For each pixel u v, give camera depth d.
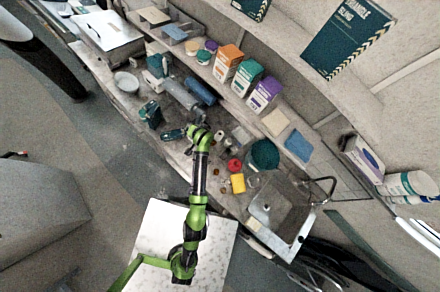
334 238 1.433
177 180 1.771
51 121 1.562
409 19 0.339
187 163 0.972
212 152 1.041
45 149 1.451
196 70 0.708
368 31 0.263
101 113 1.775
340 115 0.635
